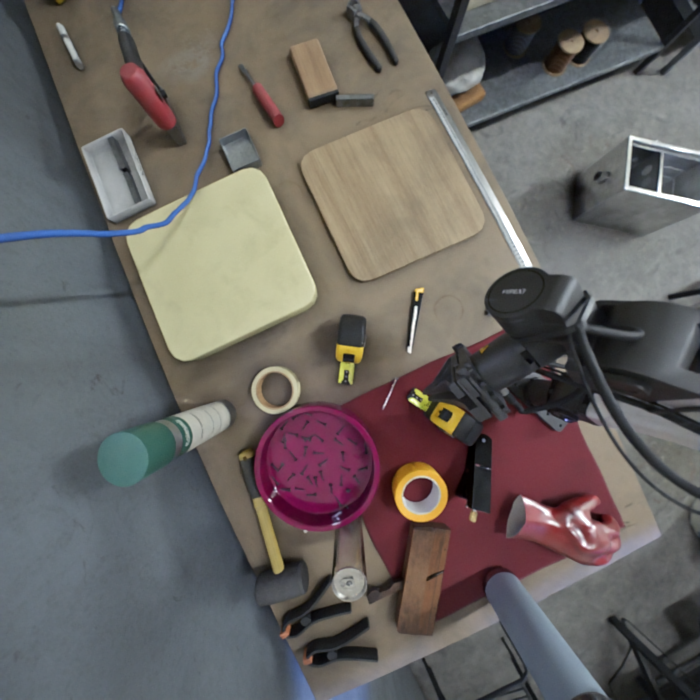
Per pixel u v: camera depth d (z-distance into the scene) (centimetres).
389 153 51.0
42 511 27.2
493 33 127.5
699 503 130.3
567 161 140.2
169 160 52.1
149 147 52.2
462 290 51.1
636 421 29.5
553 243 138.2
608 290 137.3
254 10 53.6
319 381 50.3
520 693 128.4
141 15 53.5
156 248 47.3
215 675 36.7
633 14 128.3
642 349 17.4
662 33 143.8
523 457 49.7
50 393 33.1
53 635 23.7
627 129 141.2
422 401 49.5
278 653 50.5
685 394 16.3
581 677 30.2
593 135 140.9
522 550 49.0
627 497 49.5
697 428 18.8
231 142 51.9
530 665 34.2
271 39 53.3
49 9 53.6
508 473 49.6
